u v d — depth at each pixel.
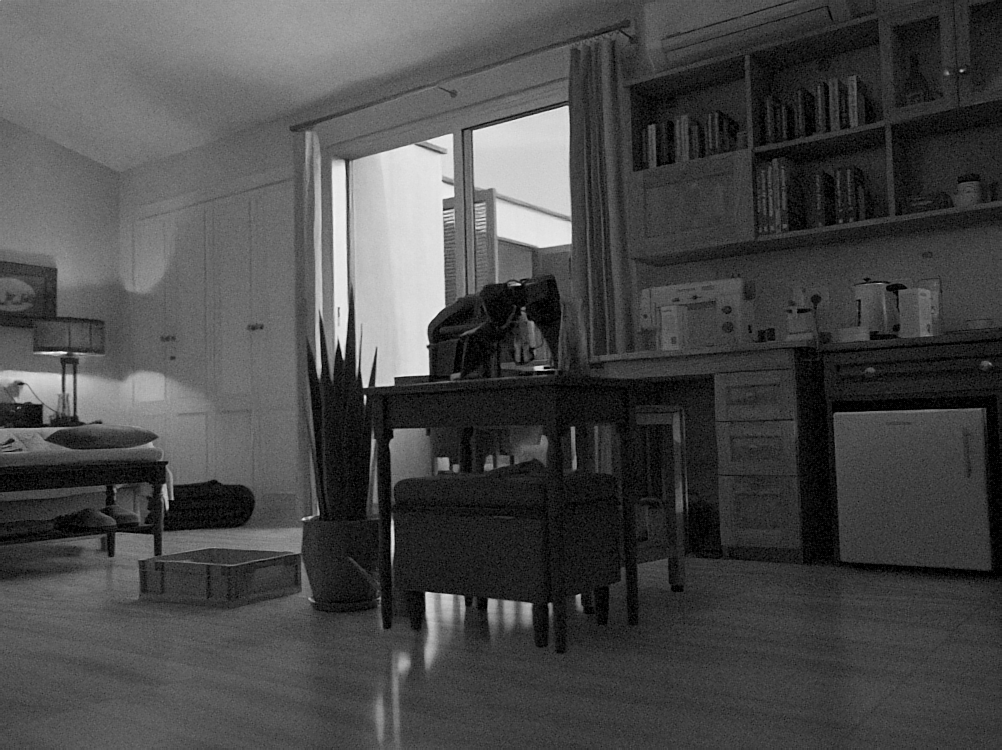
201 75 5.074
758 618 2.301
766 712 1.555
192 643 2.194
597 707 1.608
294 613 2.528
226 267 5.713
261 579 2.736
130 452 3.568
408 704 1.656
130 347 6.283
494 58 4.537
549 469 2.016
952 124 3.230
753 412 3.239
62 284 6.078
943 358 2.888
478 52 4.580
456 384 2.154
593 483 2.212
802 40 3.412
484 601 2.493
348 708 1.642
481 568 2.127
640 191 3.760
